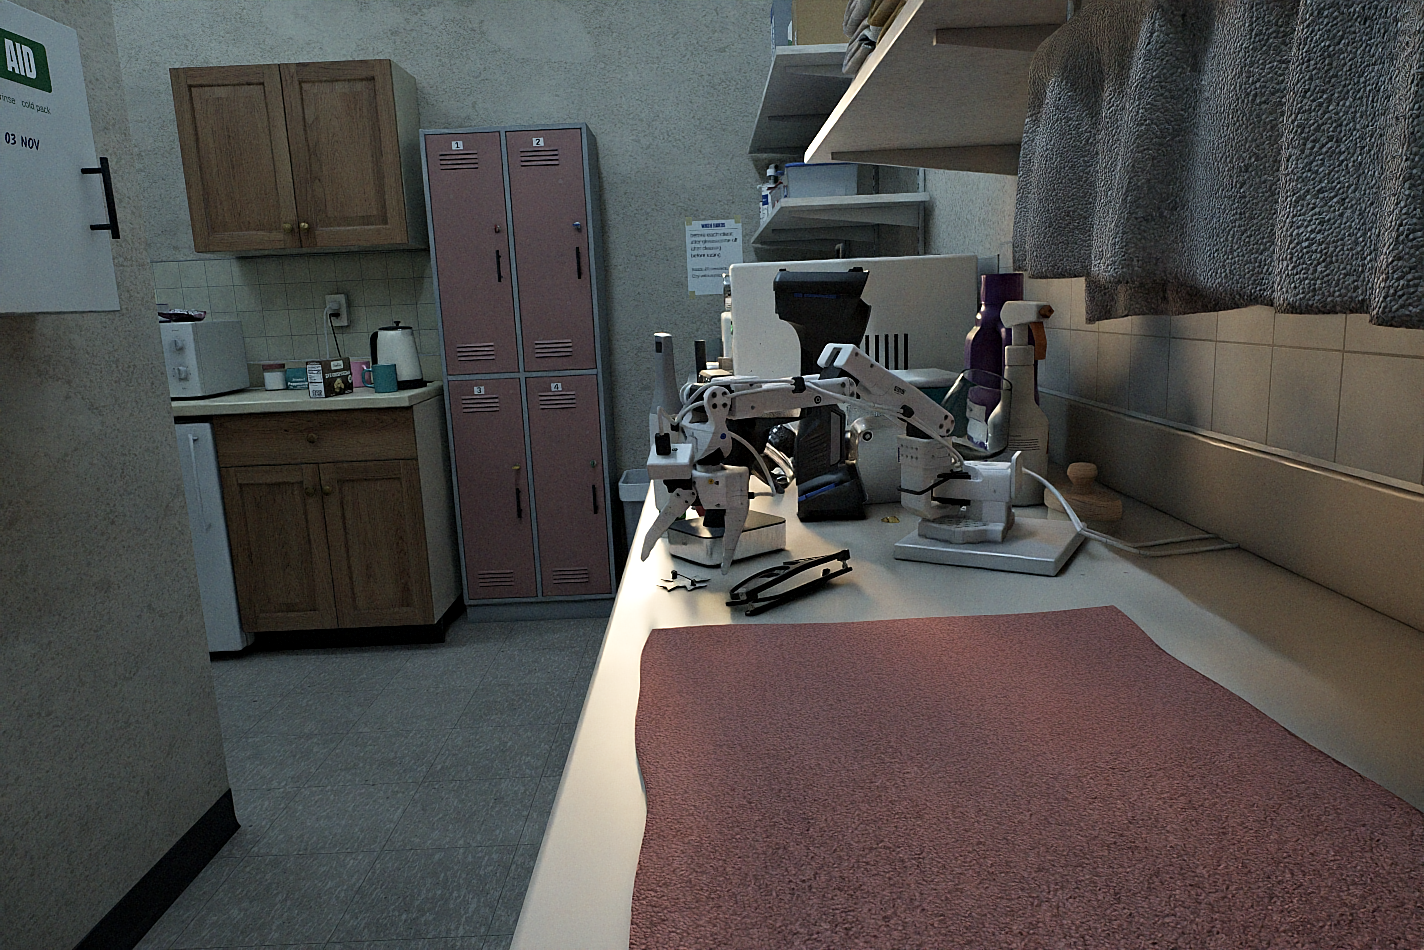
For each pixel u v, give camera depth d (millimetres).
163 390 2005
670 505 851
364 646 3389
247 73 3221
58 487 1671
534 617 3589
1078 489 1046
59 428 1680
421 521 3215
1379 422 749
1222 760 519
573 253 3326
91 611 1744
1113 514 1000
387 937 1801
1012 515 986
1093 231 590
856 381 893
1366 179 333
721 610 818
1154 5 462
